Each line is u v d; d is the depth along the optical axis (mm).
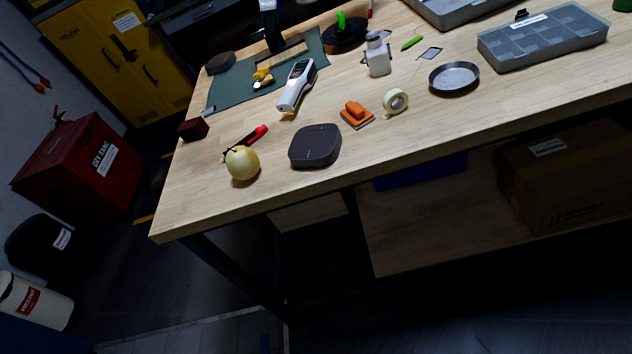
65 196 2160
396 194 1389
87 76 2743
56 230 1980
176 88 2883
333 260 1522
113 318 1803
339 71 952
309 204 1374
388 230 1291
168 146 2883
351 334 1278
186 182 876
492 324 1126
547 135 1158
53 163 1980
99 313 1869
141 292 1852
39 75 2513
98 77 2757
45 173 2000
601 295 1065
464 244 1143
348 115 774
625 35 634
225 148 913
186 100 2978
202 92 1230
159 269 1918
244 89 1107
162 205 848
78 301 2003
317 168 716
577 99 580
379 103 784
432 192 1329
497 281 1207
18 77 2387
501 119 615
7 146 2163
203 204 787
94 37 2519
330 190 711
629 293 1042
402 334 1211
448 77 736
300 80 895
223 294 1631
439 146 638
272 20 1070
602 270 1108
